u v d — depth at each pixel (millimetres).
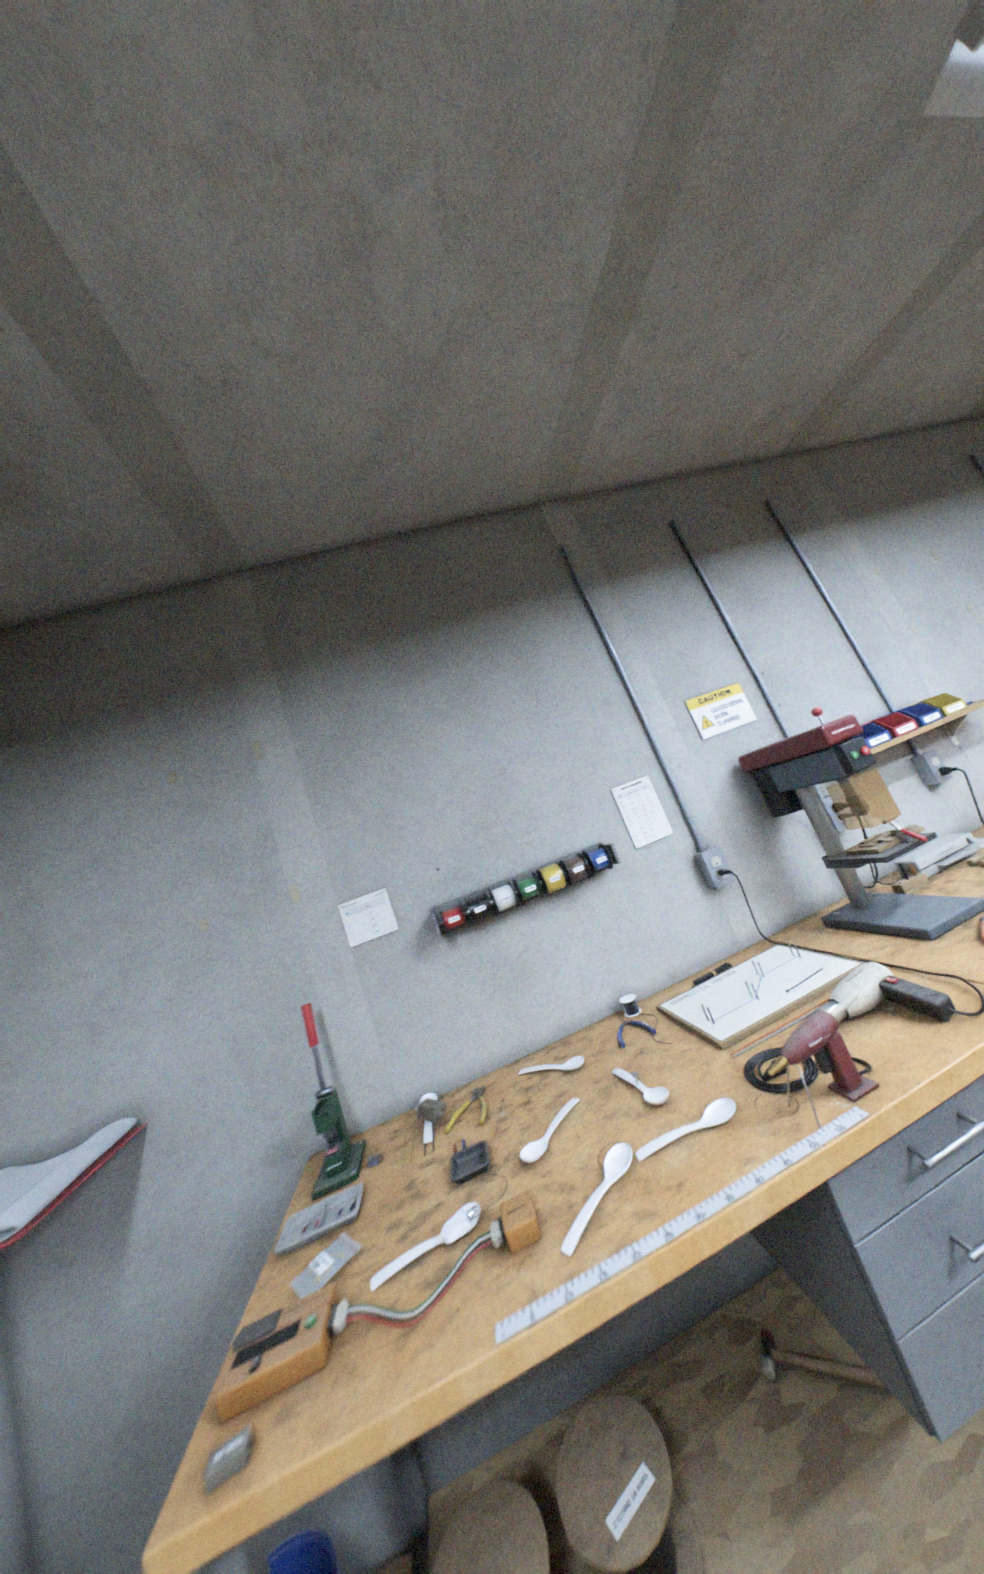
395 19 601
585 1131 812
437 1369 503
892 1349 594
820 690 1610
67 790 1232
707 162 874
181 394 943
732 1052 871
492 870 1309
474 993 1216
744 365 1395
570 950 1274
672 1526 752
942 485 1999
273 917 1209
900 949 997
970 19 552
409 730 1393
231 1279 993
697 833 1389
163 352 864
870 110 878
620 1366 1029
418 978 1210
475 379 1147
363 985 1190
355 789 1326
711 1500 768
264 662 1397
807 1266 743
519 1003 1222
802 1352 918
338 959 1200
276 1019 1145
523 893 1220
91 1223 990
